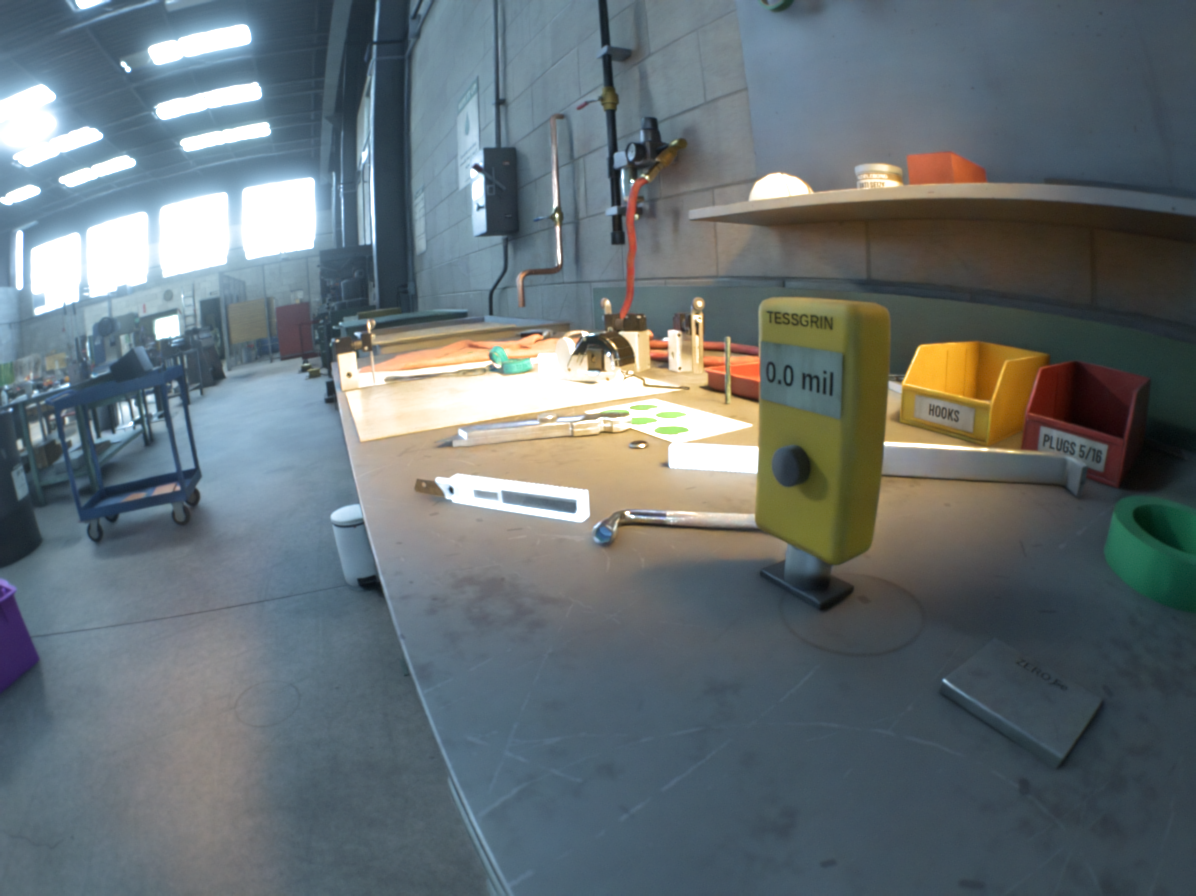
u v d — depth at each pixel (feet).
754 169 3.260
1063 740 0.358
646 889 0.346
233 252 56.044
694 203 3.892
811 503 0.701
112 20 14.478
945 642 0.600
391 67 13.257
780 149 2.939
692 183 3.854
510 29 6.251
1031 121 1.501
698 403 2.002
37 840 1.770
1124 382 1.243
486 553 0.961
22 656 3.666
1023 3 1.223
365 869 2.709
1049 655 0.513
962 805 0.355
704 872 0.357
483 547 0.984
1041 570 0.706
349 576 6.454
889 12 1.898
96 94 19.607
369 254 18.571
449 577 0.880
